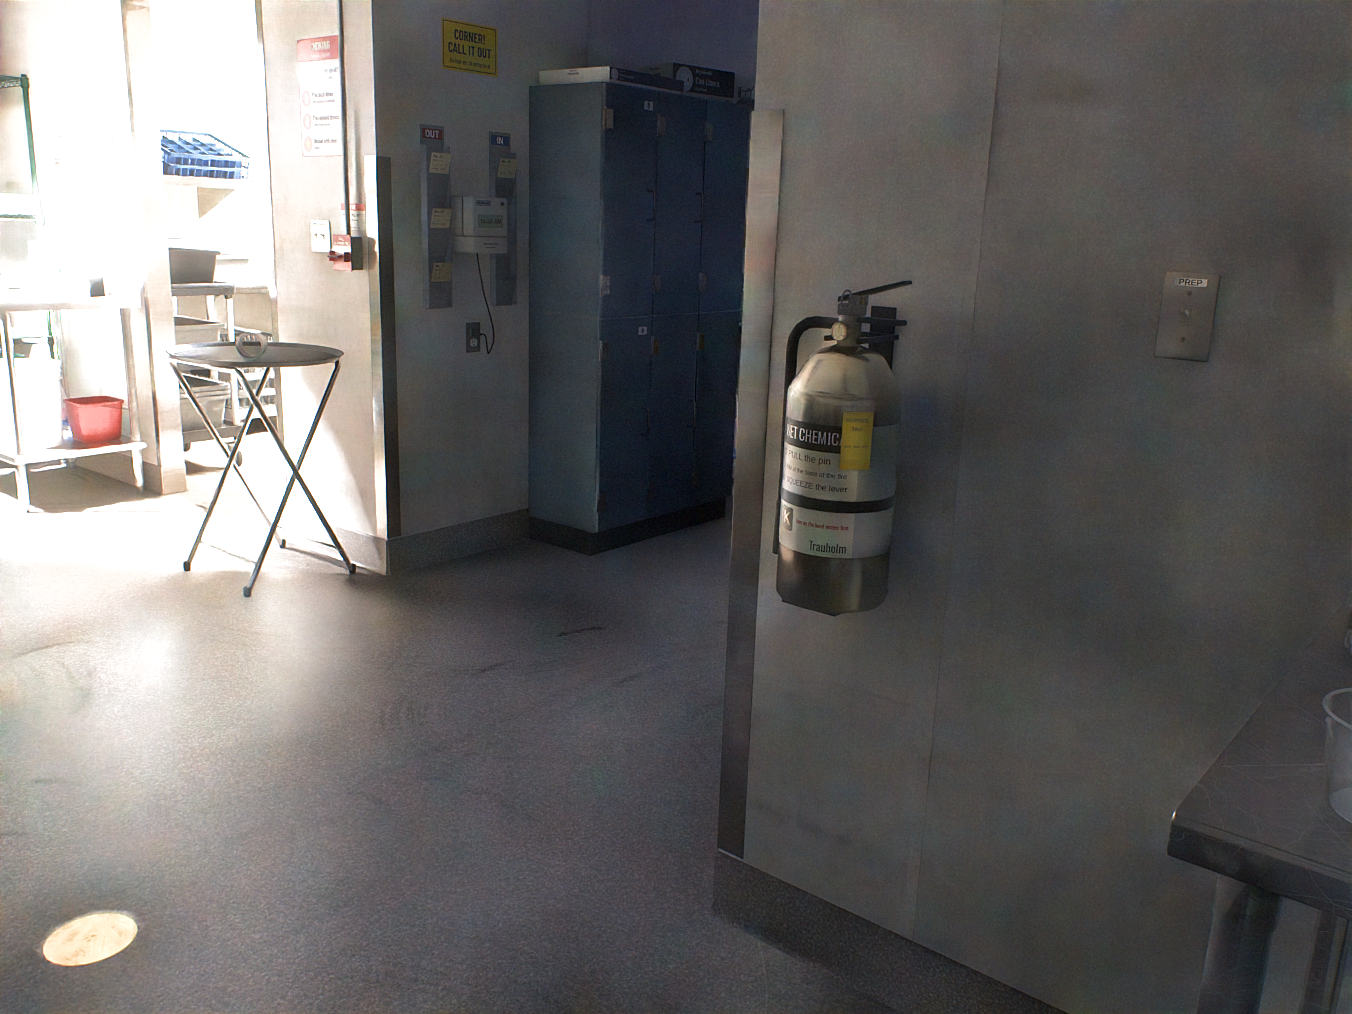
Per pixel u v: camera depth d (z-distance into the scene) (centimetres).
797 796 204.2
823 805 200.7
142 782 263.8
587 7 445.9
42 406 492.4
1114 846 167.2
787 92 181.0
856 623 189.7
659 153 435.2
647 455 462.8
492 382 443.2
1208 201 144.4
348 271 405.0
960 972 187.1
